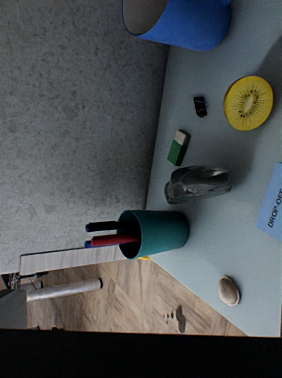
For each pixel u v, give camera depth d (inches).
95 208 21.63
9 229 19.03
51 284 142.84
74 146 19.70
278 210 14.21
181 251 20.14
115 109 20.43
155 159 22.07
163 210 21.50
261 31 15.20
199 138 18.65
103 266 102.88
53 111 18.49
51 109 18.41
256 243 15.70
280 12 14.41
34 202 19.36
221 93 17.25
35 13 16.69
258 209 15.56
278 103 14.59
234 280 16.84
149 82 21.16
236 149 16.54
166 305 77.37
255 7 15.44
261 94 14.30
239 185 16.44
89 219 21.62
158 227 18.22
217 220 17.69
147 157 22.67
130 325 90.67
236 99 14.34
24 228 19.48
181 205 20.04
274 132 14.78
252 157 15.77
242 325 16.49
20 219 19.21
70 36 17.87
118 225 18.22
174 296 74.89
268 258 15.19
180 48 19.77
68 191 20.30
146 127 21.97
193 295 69.75
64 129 19.10
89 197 21.17
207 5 15.10
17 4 16.17
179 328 73.69
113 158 21.31
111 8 18.61
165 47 21.07
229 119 14.63
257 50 15.40
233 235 16.82
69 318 126.89
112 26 18.92
